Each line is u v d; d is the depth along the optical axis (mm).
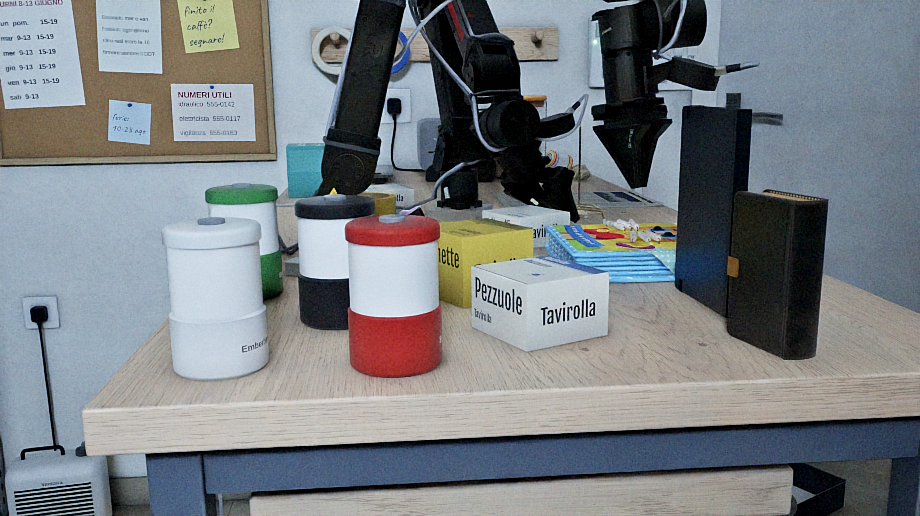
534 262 744
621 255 902
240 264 611
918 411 623
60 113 2053
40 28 2008
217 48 2054
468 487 708
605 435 642
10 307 2150
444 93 1308
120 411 568
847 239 2378
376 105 921
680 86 2176
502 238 818
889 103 2307
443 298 836
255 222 632
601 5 2126
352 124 922
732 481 728
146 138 2083
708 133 782
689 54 2155
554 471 645
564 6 2118
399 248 599
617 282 901
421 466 634
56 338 2177
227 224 621
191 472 613
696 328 734
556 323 685
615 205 1467
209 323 606
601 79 2137
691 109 817
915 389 619
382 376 619
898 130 2325
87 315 2171
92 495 2046
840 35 2255
